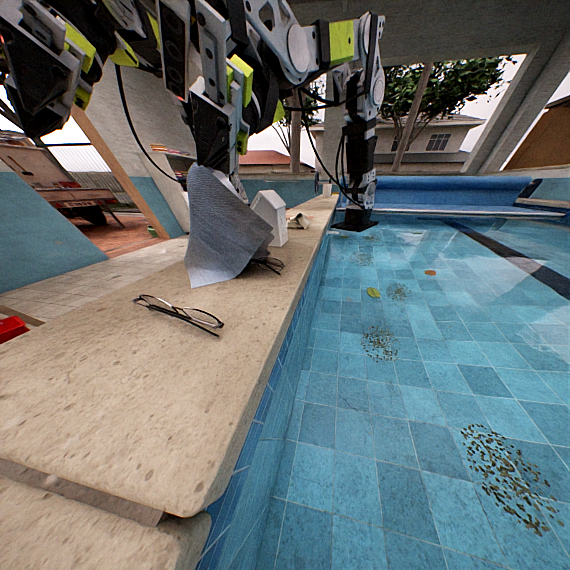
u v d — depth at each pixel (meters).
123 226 3.644
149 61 0.326
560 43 1.957
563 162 2.617
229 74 0.156
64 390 0.129
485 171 2.771
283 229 0.411
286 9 0.195
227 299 0.231
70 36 0.170
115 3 0.219
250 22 0.184
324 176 3.350
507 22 1.931
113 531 0.078
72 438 0.105
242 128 0.210
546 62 2.072
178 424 0.111
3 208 1.433
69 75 0.172
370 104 0.352
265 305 0.220
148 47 0.282
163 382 0.134
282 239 0.418
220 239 0.236
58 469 0.094
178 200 2.700
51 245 1.702
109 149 2.015
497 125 2.503
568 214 1.508
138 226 3.777
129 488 0.088
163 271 0.302
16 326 0.646
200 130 0.174
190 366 0.146
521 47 2.050
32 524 0.078
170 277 0.283
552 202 1.621
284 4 0.191
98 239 2.894
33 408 0.118
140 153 2.272
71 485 0.091
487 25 1.963
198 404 0.121
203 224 0.225
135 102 2.193
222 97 0.169
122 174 2.213
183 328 0.184
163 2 0.146
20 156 2.751
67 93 0.206
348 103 0.353
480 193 1.989
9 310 0.832
